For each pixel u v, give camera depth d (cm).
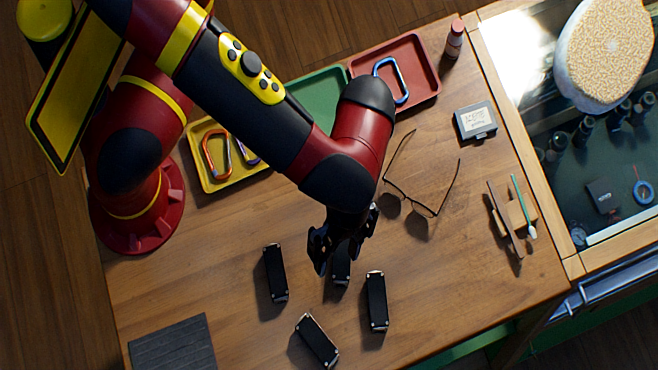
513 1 185.8
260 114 105.7
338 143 111.0
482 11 185.0
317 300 164.1
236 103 105.0
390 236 168.2
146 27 102.0
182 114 140.3
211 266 166.7
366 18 291.9
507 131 175.9
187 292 165.0
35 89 284.8
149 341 161.6
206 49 103.2
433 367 204.6
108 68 134.2
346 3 294.1
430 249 167.1
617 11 172.4
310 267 166.3
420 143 174.7
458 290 164.3
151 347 161.2
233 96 104.7
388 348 160.8
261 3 294.6
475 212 169.5
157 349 161.1
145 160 137.1
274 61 286.9
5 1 296.5
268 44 289.2
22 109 282.4
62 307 259.7
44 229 268.2
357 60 179.5
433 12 292.3
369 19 291.8
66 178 273.9
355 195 111.4
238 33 290.8
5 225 268.9
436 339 161.2
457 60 181.0
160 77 137.3
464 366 241.3
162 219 168.6
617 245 166.9
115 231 168.2
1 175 274.6
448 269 165.7
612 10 172.1
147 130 135.7
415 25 290.7
